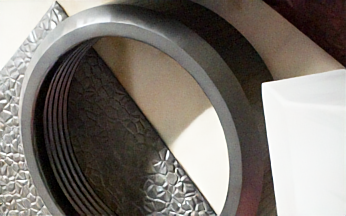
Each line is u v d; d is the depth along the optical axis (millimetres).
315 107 92
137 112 203
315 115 92
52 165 207
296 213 105
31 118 198
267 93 116
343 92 97
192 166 201
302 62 176
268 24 177
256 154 172
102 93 206
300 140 97
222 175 197
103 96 206
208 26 176
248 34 181
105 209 213
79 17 184
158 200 209
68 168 210
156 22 174
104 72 204
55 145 208
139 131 204
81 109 211
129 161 209
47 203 204
